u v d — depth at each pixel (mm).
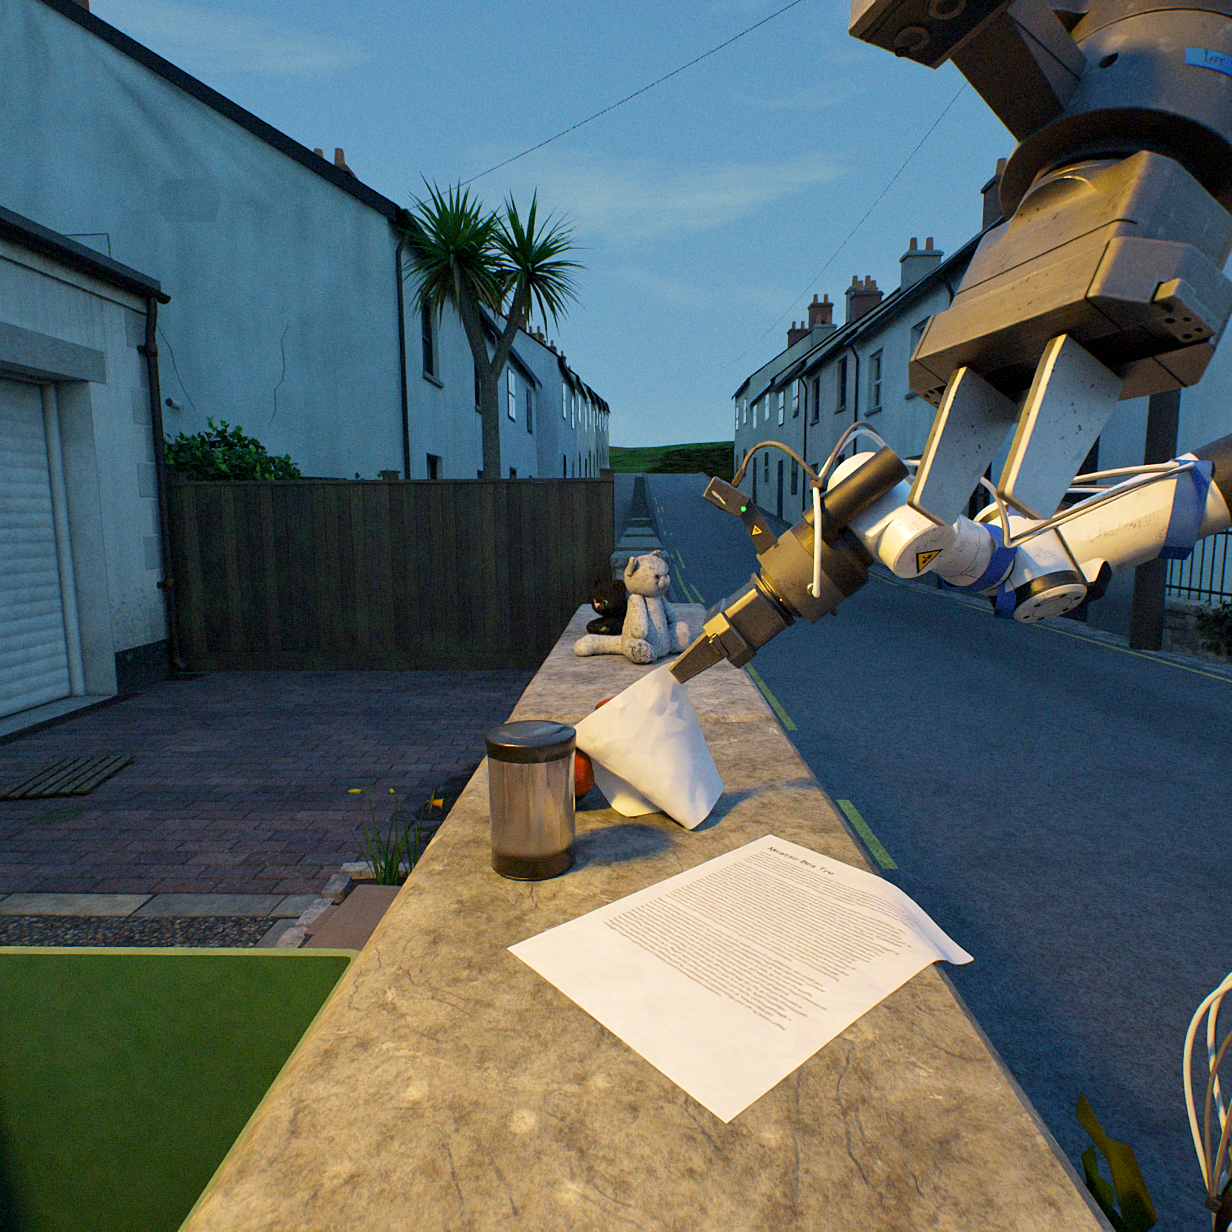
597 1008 493
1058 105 288
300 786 3631
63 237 4925
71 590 5386
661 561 1640
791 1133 395
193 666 6240
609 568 6064
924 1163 374
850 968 531
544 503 6011
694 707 1247
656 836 752
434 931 586
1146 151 266
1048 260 285
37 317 4783
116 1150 741
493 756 661
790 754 1004
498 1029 473
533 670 6396
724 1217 349
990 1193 357
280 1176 370
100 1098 736
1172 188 262
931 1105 409
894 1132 393
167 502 5928
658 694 791
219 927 2407
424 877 673
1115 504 839
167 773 3829
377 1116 406
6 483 4926
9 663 4938
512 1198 357
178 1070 731
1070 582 828
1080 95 285
